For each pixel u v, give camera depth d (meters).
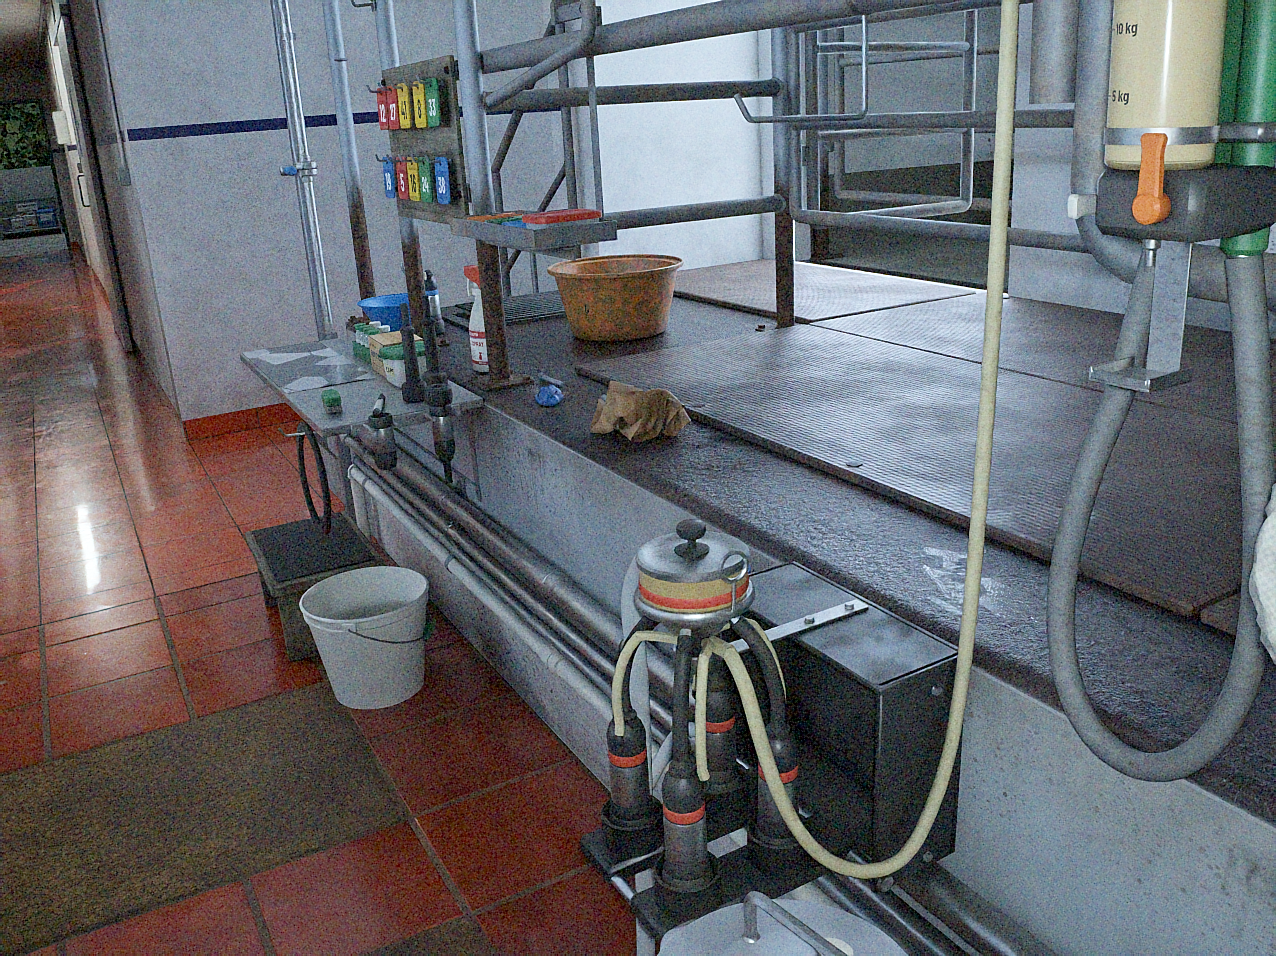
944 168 4.356
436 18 4.905
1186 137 0.729
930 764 1.160
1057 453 1.672
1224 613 1.136
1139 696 1.024
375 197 4.985
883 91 4.095
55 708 2.586
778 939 0.933
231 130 4.589
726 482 1.683
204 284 4.702
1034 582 1.279
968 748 1.177
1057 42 0.942
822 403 2.022
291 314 4.931
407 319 2.274
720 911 0.990
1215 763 0.915
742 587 1.090
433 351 2.383
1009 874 1.159
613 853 1.228
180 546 3.590
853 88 4.020
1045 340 2.430
